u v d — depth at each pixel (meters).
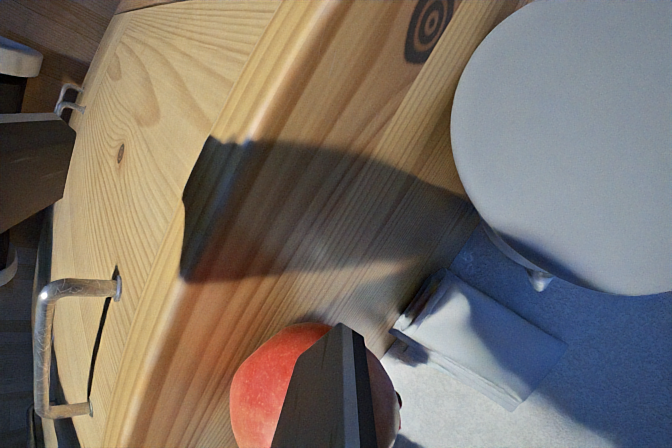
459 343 0.324
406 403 0.440
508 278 0.391
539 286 0.251
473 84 0.126
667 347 0.247
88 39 0.532
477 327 0.323
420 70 0.108
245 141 0.074
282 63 0.070
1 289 0.611
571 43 0.103
